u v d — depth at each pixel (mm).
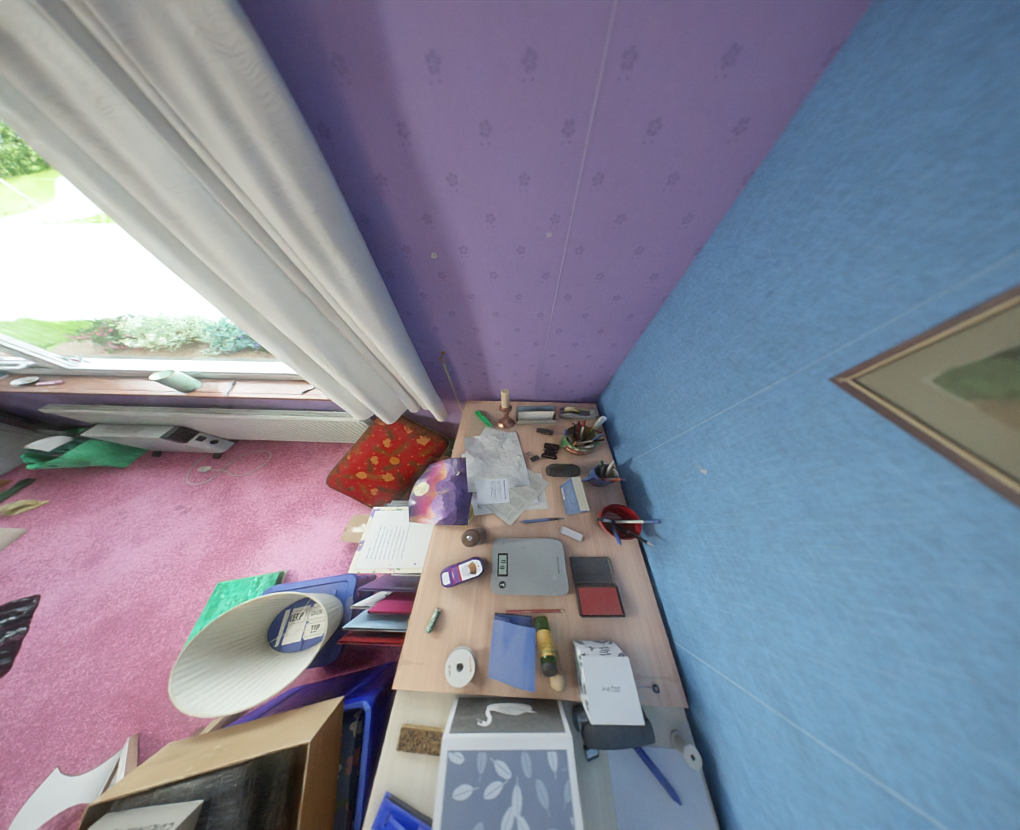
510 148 384
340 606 854
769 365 362
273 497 1442
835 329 288
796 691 310
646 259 532
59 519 1357
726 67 311
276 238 442
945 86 220
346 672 938
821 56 301
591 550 661
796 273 332
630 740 426
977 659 193
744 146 373
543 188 428
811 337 312
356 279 489
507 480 808
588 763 435
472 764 374
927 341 212
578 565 634
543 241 507
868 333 261
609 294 615
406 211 468
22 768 789
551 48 303
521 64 314
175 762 536
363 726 672
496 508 741
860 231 271
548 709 452
